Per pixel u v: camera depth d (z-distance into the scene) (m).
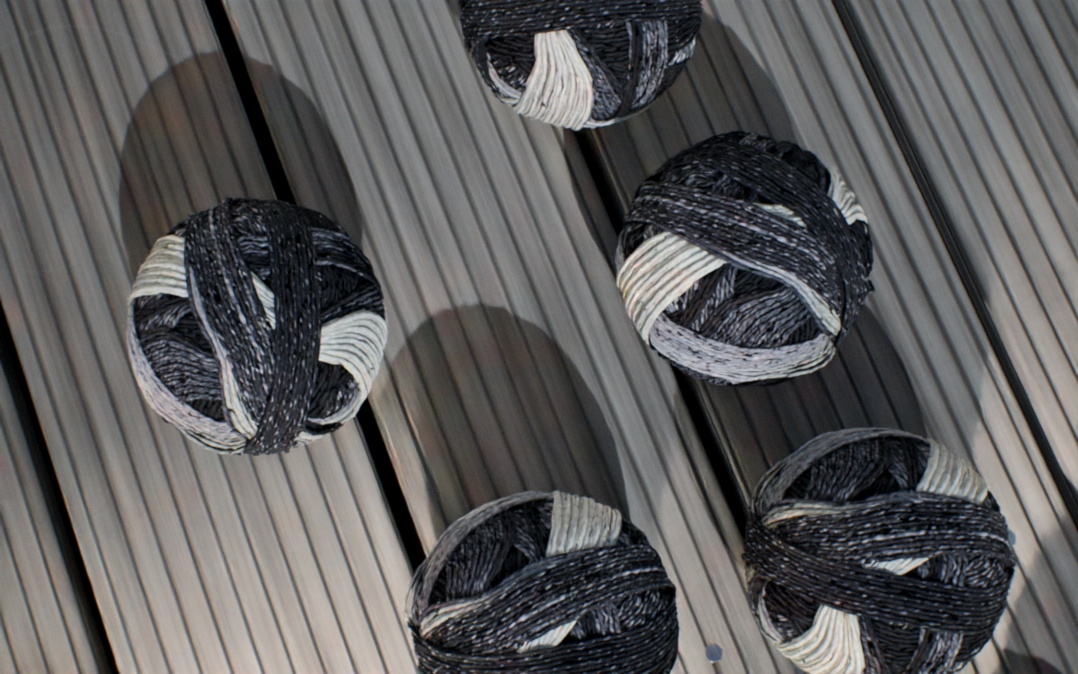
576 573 0.573
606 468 0.672
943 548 0.574
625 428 0.676
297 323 0.593
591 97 0.646
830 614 0.581
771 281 0.603
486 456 0.672
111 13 0.717
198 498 0.666
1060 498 0.674
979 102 0.715
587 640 0.569
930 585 0.576
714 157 0.620
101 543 0.660
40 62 0.711
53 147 0.701
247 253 0.602
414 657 0.652
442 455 0.672
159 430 0.672
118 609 0.654
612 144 0.707
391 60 0.714
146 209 0.695
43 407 0.673
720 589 0.661
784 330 0.609
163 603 0.655
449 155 0.704
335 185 0.699
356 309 0.613
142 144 0.702
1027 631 0.659
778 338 0.610
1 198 0.695
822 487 0.590
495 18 0.640
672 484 0.671
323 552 0.661
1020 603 0.662
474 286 0.690
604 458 0.673
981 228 0.701
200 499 0.665
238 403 0.596
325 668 0.650
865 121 0.712
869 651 0.583
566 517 0.586
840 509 0.582
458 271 0.691
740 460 0.674
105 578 0.657
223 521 0.663
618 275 0.640
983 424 0.680
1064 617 0.661
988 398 0.683
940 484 0.586
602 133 0.708
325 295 0.600
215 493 0.666
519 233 0.696
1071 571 0.666
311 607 0.656
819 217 0.607
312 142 0.704
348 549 0.662
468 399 0.678
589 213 0.699
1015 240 0.700
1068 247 0.700
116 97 0.707
